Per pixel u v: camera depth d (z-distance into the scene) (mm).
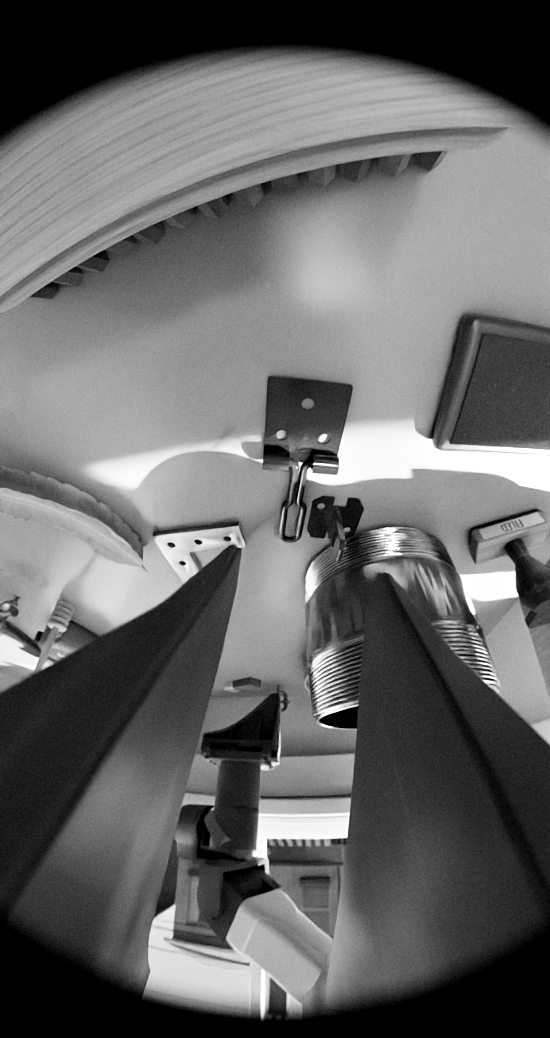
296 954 156
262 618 277
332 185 73
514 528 174
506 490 167
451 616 143
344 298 101
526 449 134
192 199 53
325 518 184
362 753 54
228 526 186
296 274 95
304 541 201
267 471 161
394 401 132
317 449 149
